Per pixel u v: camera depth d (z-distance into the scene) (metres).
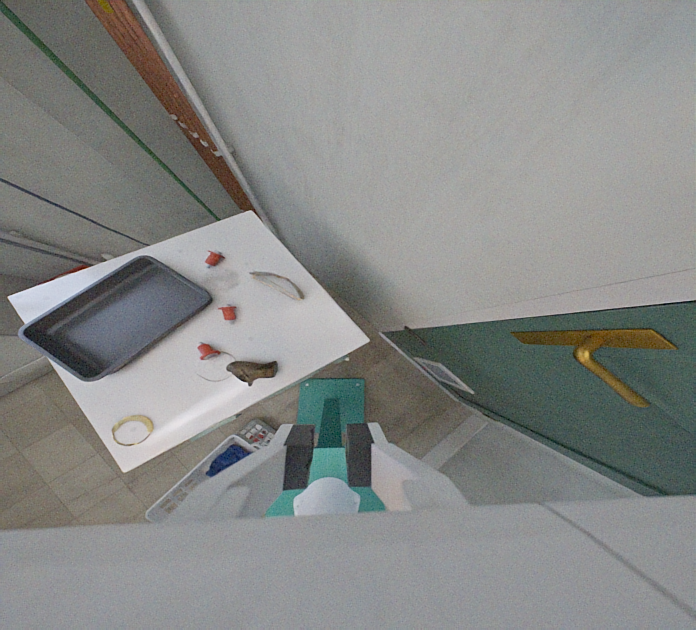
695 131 0.108
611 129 0.126
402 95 0.190
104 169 0.766
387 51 0.172
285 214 0.737
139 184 0.870
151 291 0.380
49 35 0.498
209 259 0.385
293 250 1.169
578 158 0.144
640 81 0.108
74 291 0.372
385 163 0.262
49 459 0.979
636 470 0.432
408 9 0.146
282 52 0.242
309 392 1.135
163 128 0.758
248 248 0.421
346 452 0.068
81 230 0.899
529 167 0.166
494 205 0.208
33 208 0.752
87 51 0.543
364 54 0.186
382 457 0.055
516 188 0.184
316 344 0.388
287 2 0.197
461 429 1.136
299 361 0.378
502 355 0.451
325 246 0.701
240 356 0.371
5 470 0.955
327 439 0.688
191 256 0.407
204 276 0.399
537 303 0.266
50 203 0.721
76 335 0.352
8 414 1.006
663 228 0.142
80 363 0.333
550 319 0.271
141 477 0.993
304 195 0.503
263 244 0.426
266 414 1.104
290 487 0.056
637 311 0.192
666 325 0.185
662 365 0.215
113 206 0.887
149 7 0.354
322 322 0.399
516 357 0.417
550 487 0.692
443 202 0.247
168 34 0.377
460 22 0.134
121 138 0.720
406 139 0.219
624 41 0.103
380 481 0.054
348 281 0.848
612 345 0.234
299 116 0.304
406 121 0.205
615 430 0.375
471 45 0.138
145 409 0.339
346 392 1.152
